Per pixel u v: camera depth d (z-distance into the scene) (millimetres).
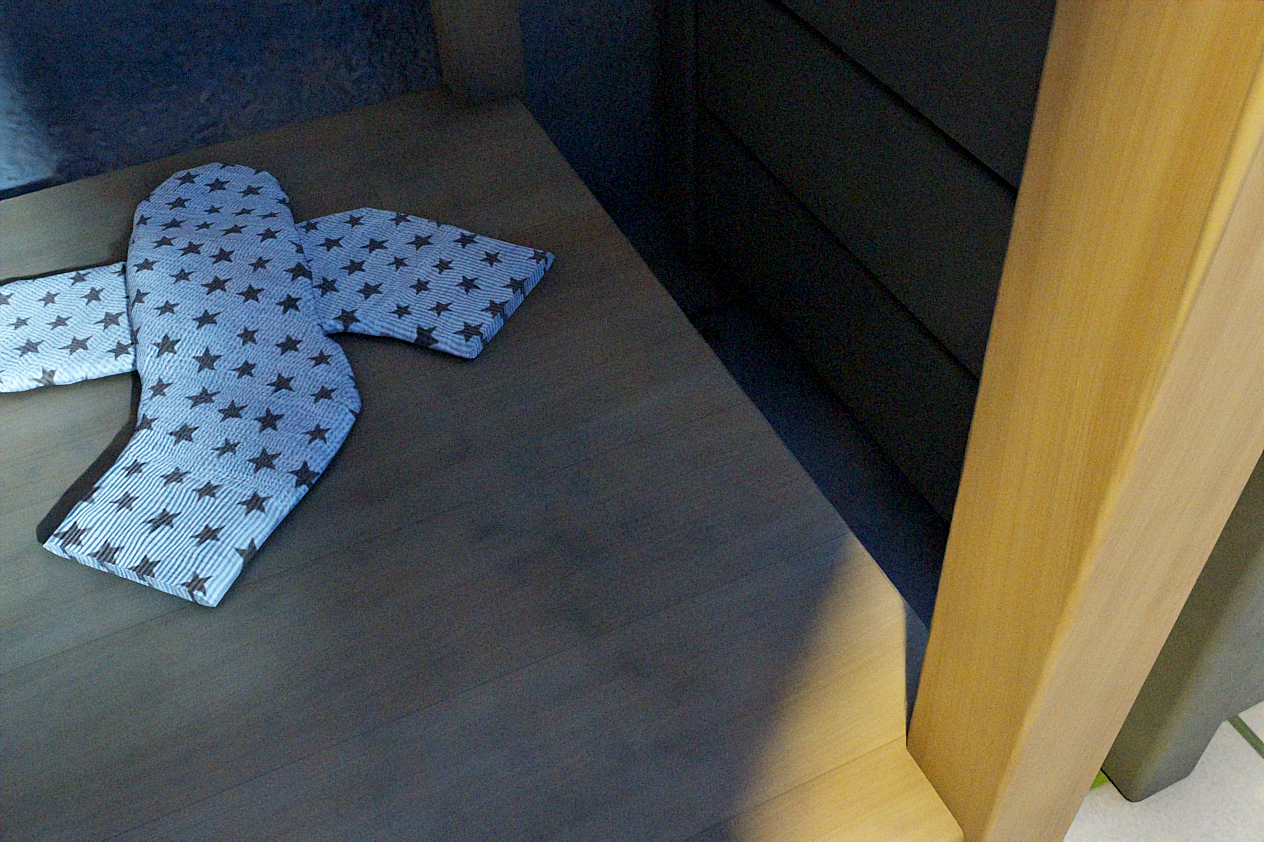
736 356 796
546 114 813
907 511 692
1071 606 254
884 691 382
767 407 760
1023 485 255
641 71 824
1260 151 172
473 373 501
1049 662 270
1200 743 533
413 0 720
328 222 572
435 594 418
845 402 711
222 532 432
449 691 389
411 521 443
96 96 675
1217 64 170
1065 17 195
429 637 405
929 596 647
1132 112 188
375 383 500
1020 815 333
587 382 494
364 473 462
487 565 426
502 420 480
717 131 758
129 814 362
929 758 352
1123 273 203
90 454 476
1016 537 264
